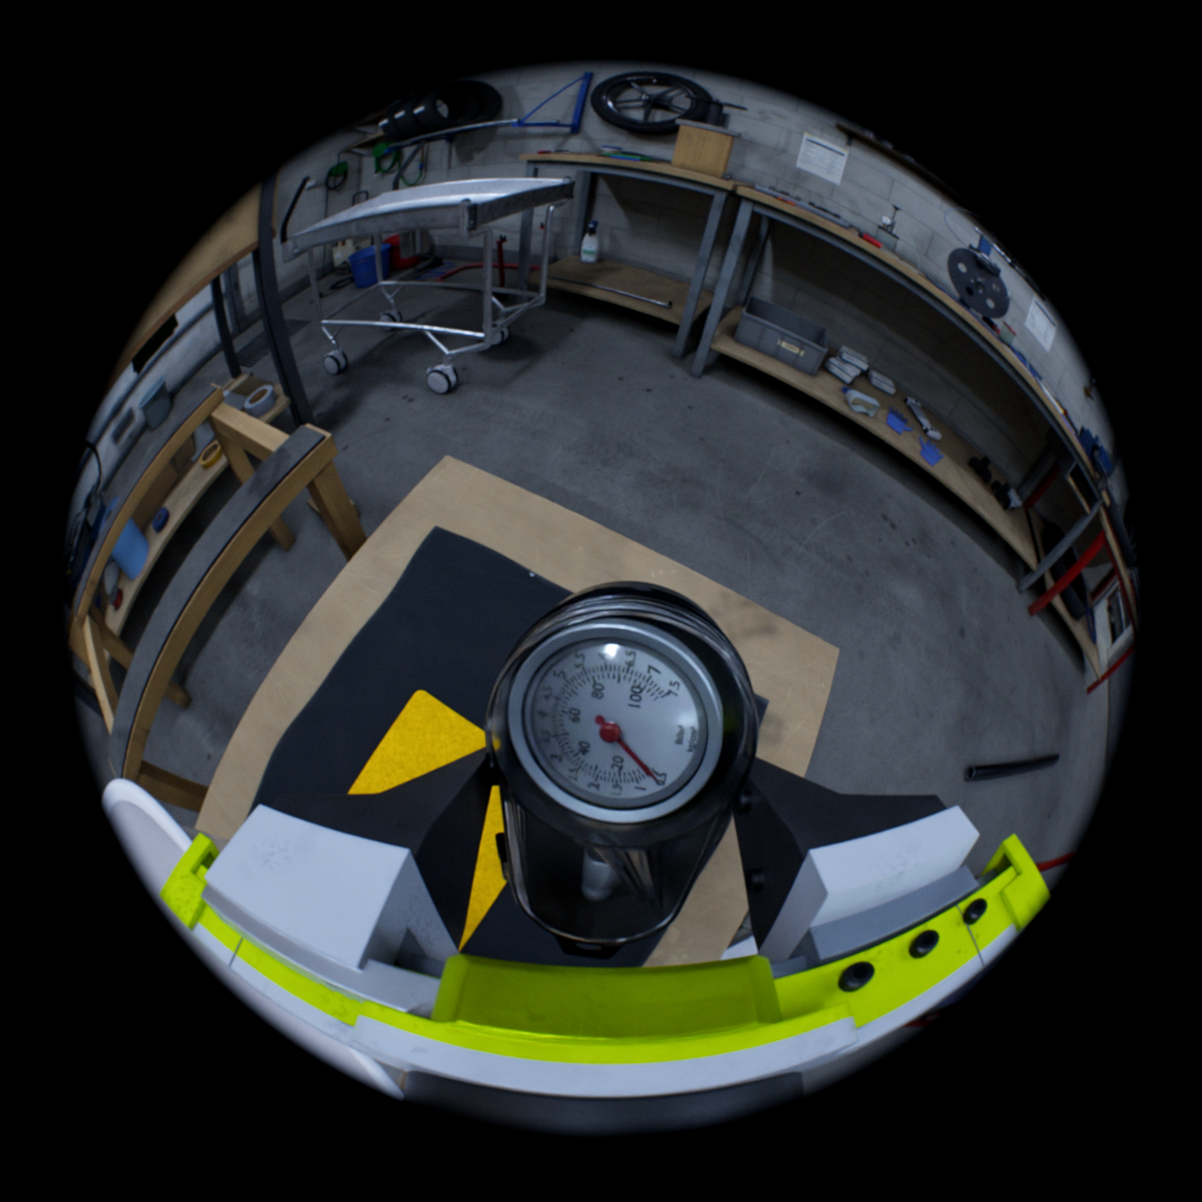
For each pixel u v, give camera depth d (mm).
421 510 514
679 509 1299
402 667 422
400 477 1242
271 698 380
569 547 513
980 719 1085
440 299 1852
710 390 1631
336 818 68
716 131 766
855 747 1011
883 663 1141
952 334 1261
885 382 1596
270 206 376
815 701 458
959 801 940
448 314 1762
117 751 230
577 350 1661
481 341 1643
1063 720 1120
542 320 1774
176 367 1332
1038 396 763
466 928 306
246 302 1604
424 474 1256
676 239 1657
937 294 798
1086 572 1393
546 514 531
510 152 1371
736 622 493
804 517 1362
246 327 1764
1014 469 1518
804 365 1499
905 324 1407
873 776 974
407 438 1323
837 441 1615
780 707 451
